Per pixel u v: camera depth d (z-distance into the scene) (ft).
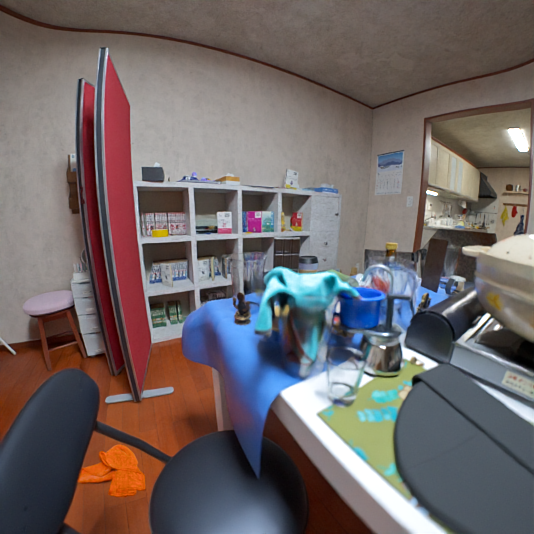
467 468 0.478
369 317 1.009
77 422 0.935
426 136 6.926
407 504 0.467
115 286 2.922
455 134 9.858
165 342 5.331
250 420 1.021
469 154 12.521
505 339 0.907
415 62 5.162
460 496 0.413
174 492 1.111
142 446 1.300
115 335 4.002
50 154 4.135
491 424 0.570
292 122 6.876
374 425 0.734
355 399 0.863
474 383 0.772
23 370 3.794
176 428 3.036
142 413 3.248
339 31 4.458
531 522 0.338
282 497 1.115
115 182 3.044
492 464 0.457
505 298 0.799
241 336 1.366
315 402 0.872
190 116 5.424
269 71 6.105
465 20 3.218
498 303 0.842
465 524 0.352
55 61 3.561
